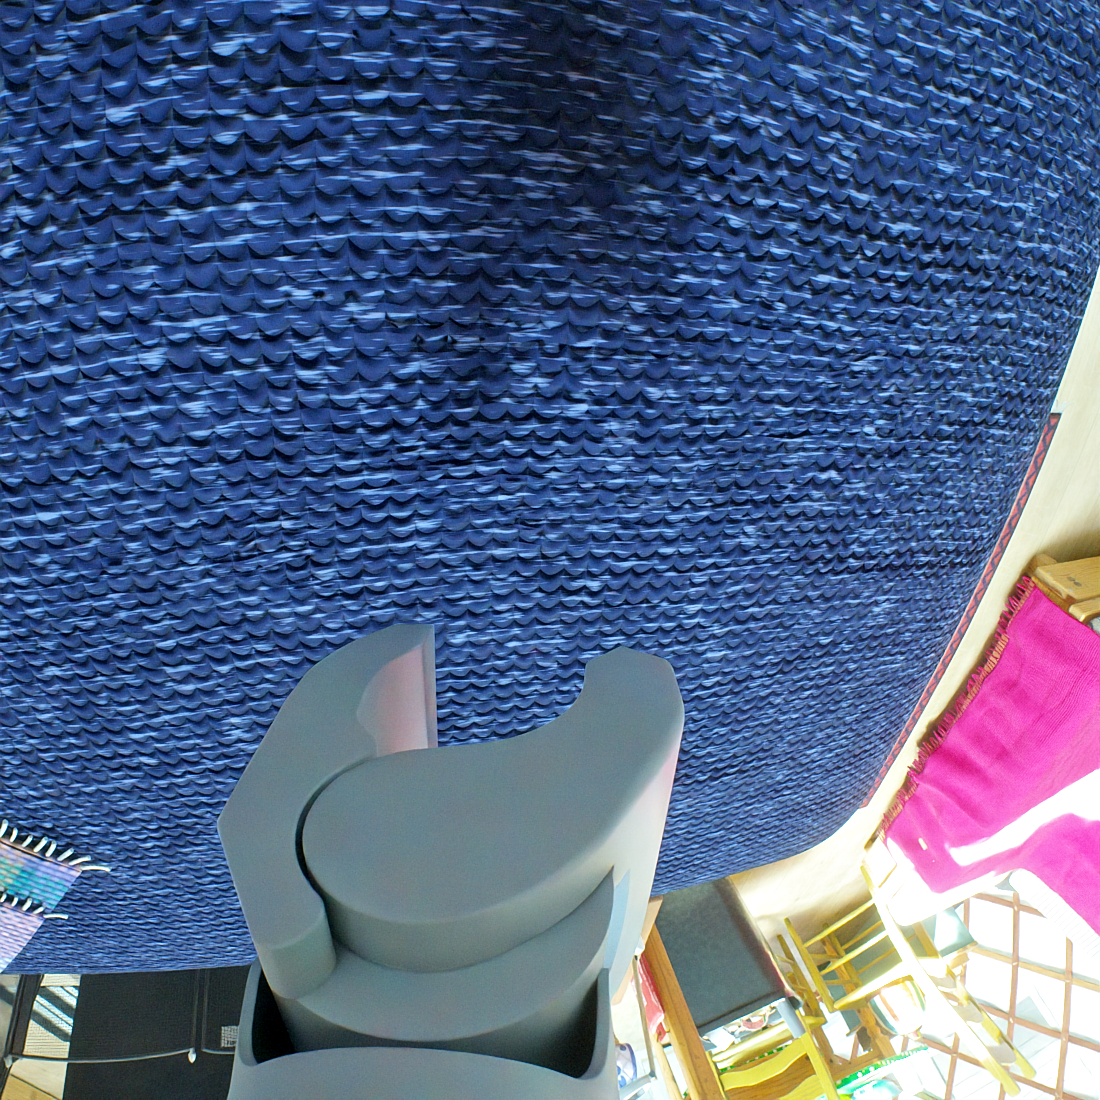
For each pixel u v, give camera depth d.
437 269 0.233
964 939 2.380
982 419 0.339
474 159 0.212
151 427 0.239
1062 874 1.828
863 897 2.667
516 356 0.261
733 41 0.202
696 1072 1.166
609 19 0.191
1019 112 0.233
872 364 0.301
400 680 0.164
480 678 0.361
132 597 0.280
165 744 0.336
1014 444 0.360
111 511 0.254
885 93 0.222
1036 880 1.945
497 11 0.183
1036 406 0.349
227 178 0.195
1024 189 0.258
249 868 0.090
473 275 0.237
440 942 0.086
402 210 0.217
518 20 0.186
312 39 0.175
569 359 0.267
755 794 0.517
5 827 0.338
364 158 0.203
